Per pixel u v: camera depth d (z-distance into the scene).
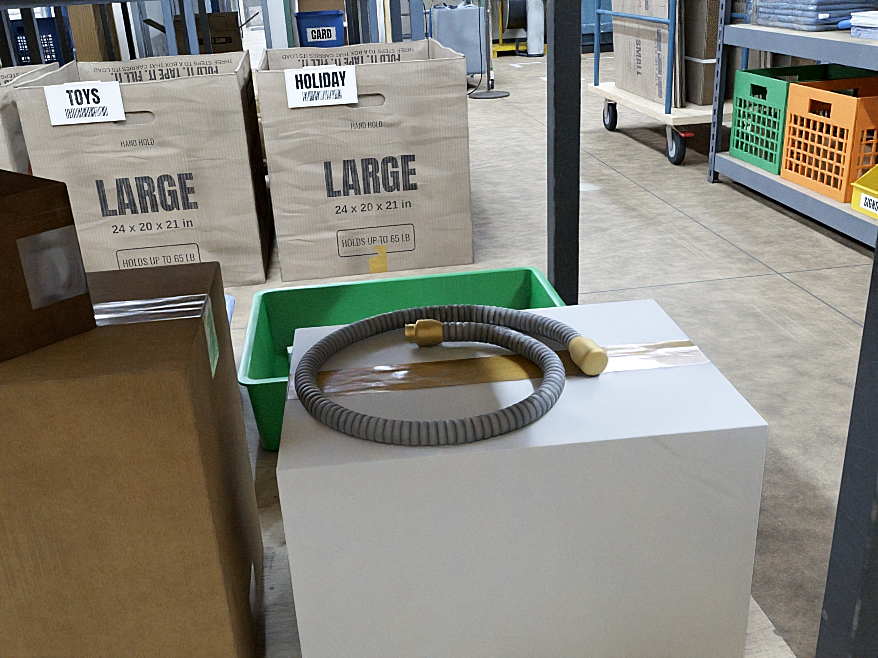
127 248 2.240
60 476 0.570
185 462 0.578
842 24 2.449
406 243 2.344
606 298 2.106
